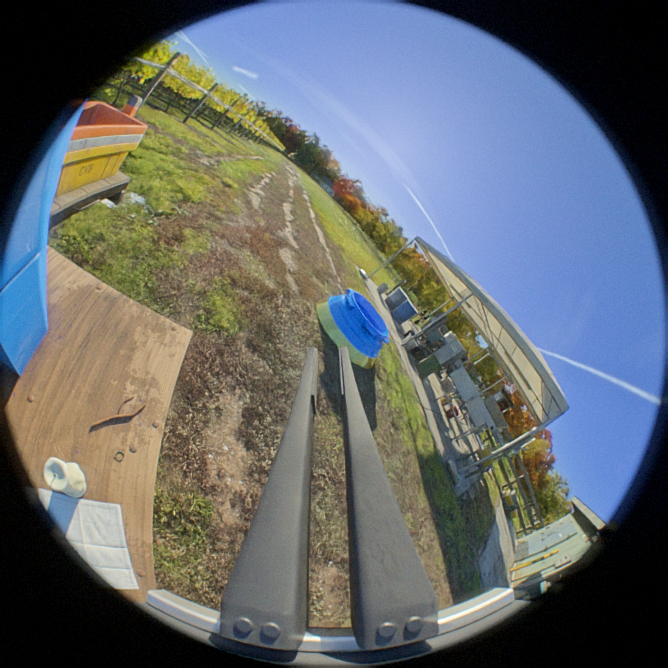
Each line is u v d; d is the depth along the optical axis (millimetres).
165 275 1175
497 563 1828
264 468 973
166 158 1890
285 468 58
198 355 1086
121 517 160
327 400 1734
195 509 593
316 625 406
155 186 1448
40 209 70
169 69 1277
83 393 226
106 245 848
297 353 1837
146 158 1496
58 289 235
